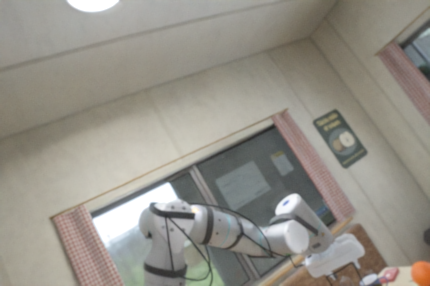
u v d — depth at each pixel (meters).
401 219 2.386
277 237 0.880
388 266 2.082
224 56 2.409
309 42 2.948
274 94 2.537
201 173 2.109
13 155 1.763
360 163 2.500
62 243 1.651
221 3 1.777
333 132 2.547
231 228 0.869
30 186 1.722
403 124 2.504
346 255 0.954
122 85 1.997
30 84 1.518
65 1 1.188
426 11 2.030
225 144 2.197
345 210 2.238
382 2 2.256
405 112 2.448
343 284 1.190
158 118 2.139
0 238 1.574
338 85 2.812
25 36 1.250
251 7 1.977
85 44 1.485
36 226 1.648
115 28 1.500
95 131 1.970
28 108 1.675
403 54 2.231
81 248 1.646
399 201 2.456
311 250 0.953
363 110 2.773
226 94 2.394
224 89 2.409
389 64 2.348
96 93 1.915
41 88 1.590
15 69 1.377
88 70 1.674
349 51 2.670
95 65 1.669
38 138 1.846
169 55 1.981
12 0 1.081
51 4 1.185
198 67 2.343
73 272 1.610
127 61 1.796
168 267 0.687
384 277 1.240
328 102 2.682
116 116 2.055
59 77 1.593
